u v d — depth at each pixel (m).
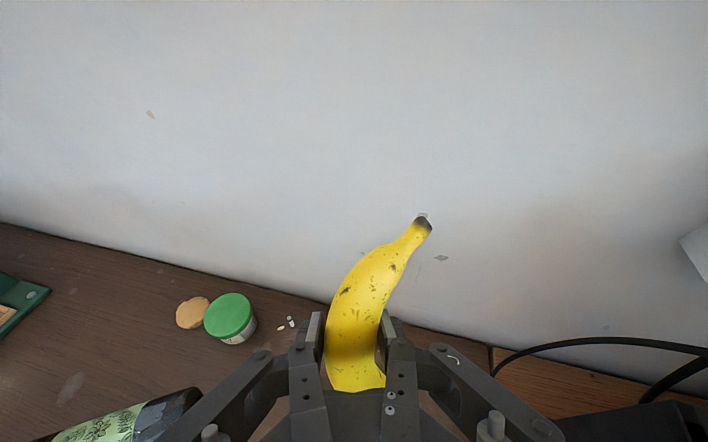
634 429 0.191
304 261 0.343
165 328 0.396
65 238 0.529
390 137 0.181
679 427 0.164
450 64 0.141
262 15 0.147
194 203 0.308
